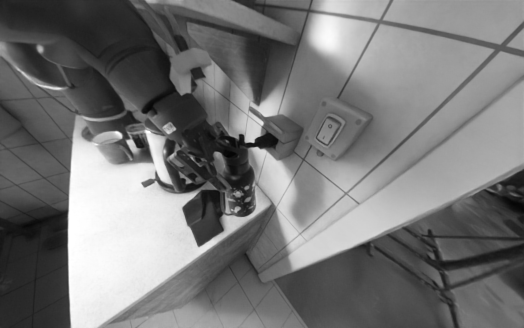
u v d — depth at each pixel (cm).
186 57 14.8
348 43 19.3
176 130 18.6
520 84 10.5
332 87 22.9
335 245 33.2
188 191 43.8
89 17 11.8
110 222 32.8
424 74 15.2
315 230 38.4
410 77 16.1
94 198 35.6
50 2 9.6
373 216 24.1
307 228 40.7
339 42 20.0
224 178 24.5
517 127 11.3
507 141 11.9
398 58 16.2
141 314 34.0
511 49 10.7
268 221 58.2
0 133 52.4
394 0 14.7
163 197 41.0
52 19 10.2
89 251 27.8
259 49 28.8
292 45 25.3
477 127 13.0
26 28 9.4
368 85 19.4
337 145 21.1
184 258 31.7
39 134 66.2
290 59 26.6
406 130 18.0
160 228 34.9
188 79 18.4
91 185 37.7
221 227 38.4
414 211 19.4
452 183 15.6
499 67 11.5
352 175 25.6
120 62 14.1
